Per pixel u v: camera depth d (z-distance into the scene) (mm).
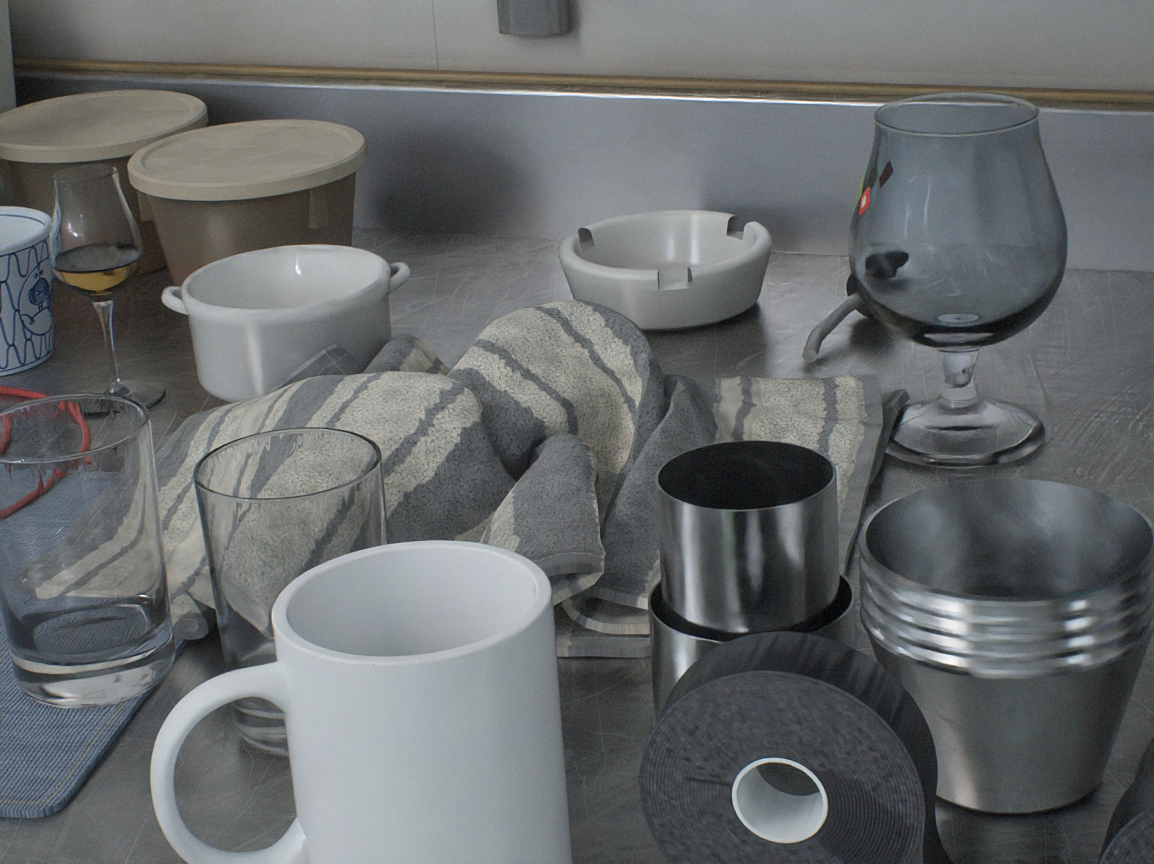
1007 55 1264
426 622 763
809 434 1033
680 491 838
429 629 764
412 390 966
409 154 1387
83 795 826
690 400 1006
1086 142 1241
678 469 835
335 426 959
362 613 756
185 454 1046
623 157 1339
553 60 1359
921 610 743
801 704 699
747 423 1037
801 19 1298
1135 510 782
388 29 1390
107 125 1351
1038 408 1093
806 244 1318
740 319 1228
